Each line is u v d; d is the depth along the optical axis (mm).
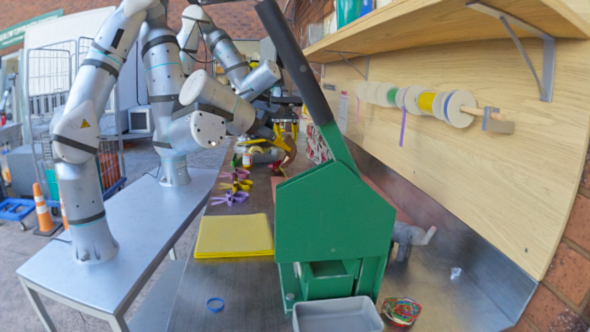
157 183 1247
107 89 564
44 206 1872
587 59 242
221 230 669
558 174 321
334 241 390
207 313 422
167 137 650
